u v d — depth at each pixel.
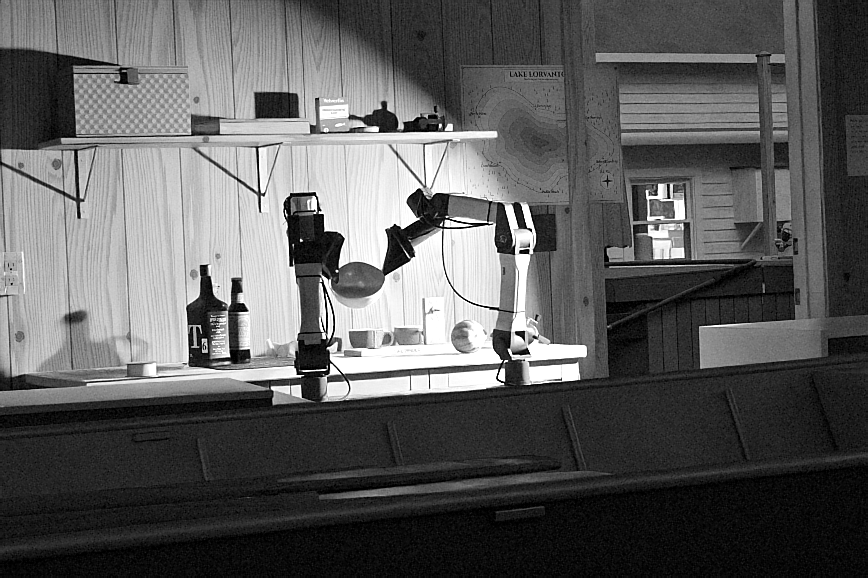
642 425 3.508
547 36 6.010
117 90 5.190
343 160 5.700
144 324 5.427
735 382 3.622
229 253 5.541
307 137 5.410
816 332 4.363
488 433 3.389
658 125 22.572
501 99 5.935
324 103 5.547
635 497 2.137
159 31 5.447
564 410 3.449
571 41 6.031
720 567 2.243
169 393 3.743
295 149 5.632
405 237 5.076
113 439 3.106
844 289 6.526
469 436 3.374
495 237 4.906
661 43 22.485
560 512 2.099
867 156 6.568
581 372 6.047
